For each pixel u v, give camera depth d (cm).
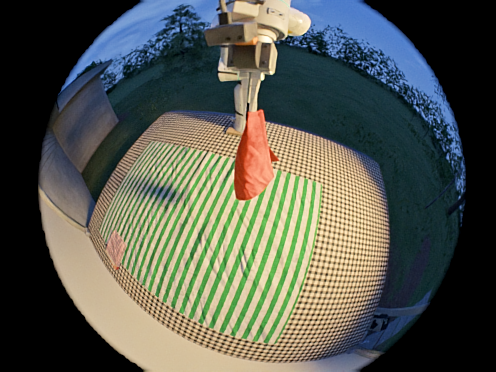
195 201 59.0
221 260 46.8
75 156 131.4
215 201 59.3
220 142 78.2
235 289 41.0
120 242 43.8
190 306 35.3
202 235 51.5
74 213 39.8
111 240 42.7
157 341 13.8
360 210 56.8
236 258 47.4
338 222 54.3
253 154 28.4
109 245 40.8
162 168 68.5
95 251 35.9
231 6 5.5
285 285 41.8
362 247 46.9
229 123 88.2
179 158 72.1
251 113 22.0
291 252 48.5
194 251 47.9
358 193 61.9
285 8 6.6
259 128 24.6
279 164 70.2
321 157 73.9
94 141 202.1
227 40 7.6
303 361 17.0
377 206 57.5
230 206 58.3
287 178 65.8
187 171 67.3
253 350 24.7
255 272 44.7
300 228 53.5
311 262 46.1
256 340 28.2
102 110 188.3
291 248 49.4
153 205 56.9
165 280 39.8
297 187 63.4
